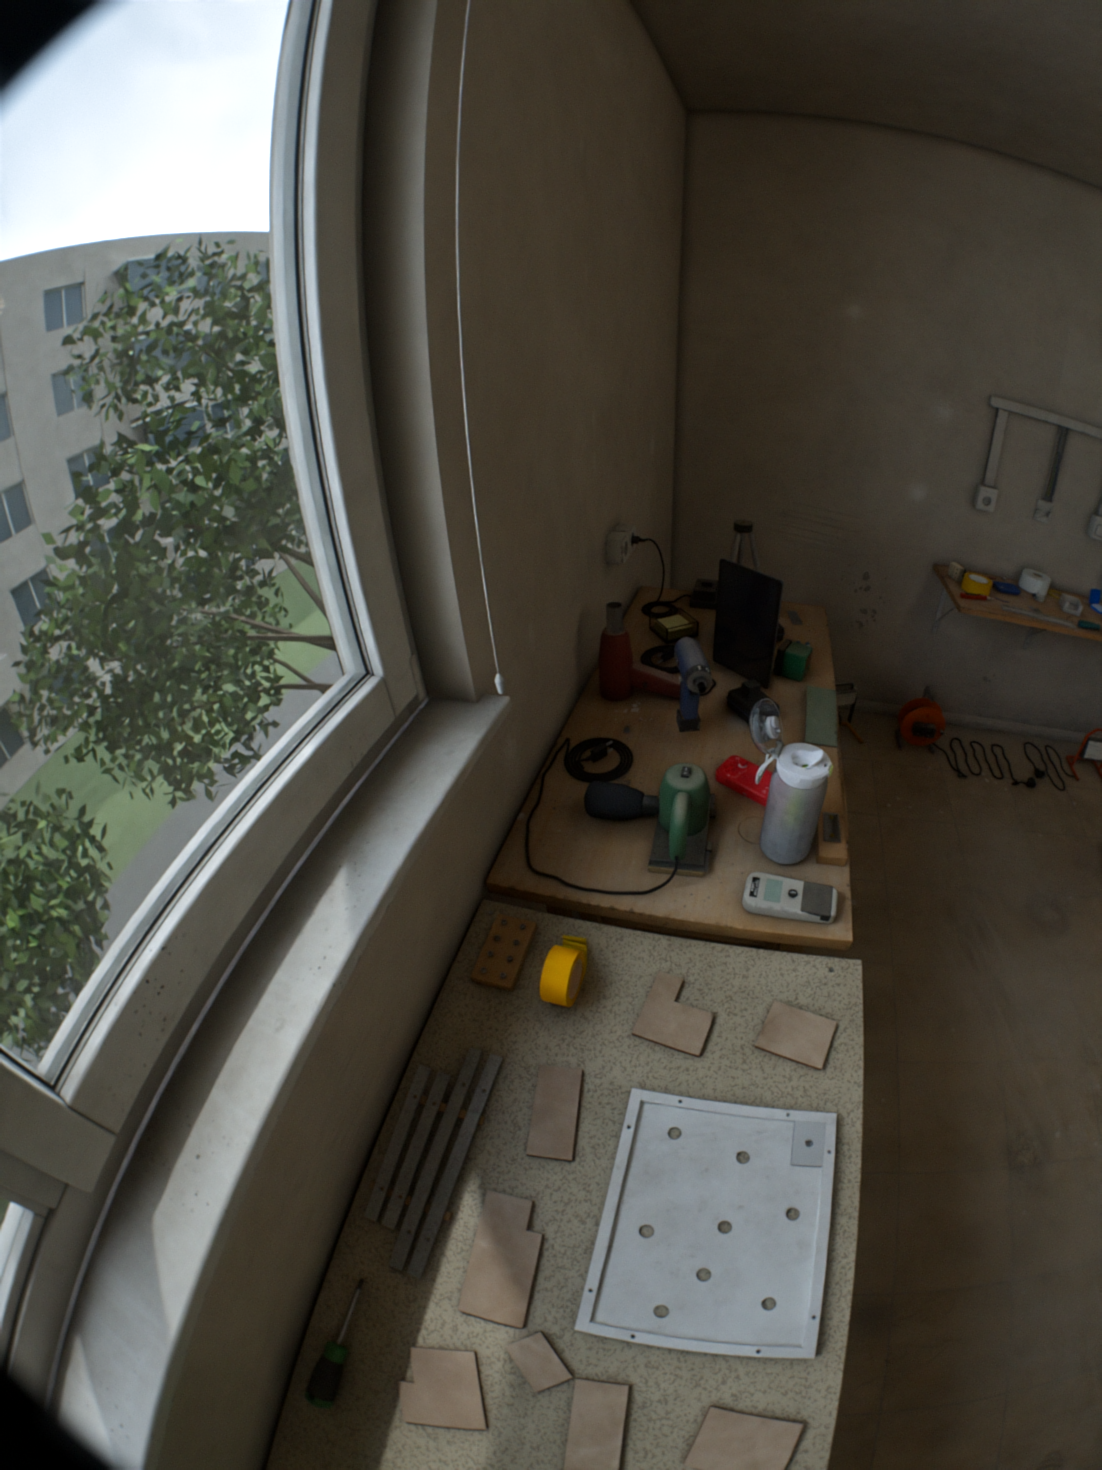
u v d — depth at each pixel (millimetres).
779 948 1073
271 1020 406
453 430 615
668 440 1960
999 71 620
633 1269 459
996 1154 1106
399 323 496
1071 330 1477
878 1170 1118
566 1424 290
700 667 1010
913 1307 806
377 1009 595
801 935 834
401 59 276
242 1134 313
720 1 565
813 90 996
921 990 1545
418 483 620
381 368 531
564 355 891
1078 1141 1082
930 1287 842
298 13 154
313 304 393
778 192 1419
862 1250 949
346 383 477
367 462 552
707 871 931
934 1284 846
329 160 305
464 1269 437
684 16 639
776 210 1466
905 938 1701
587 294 920
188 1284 185
